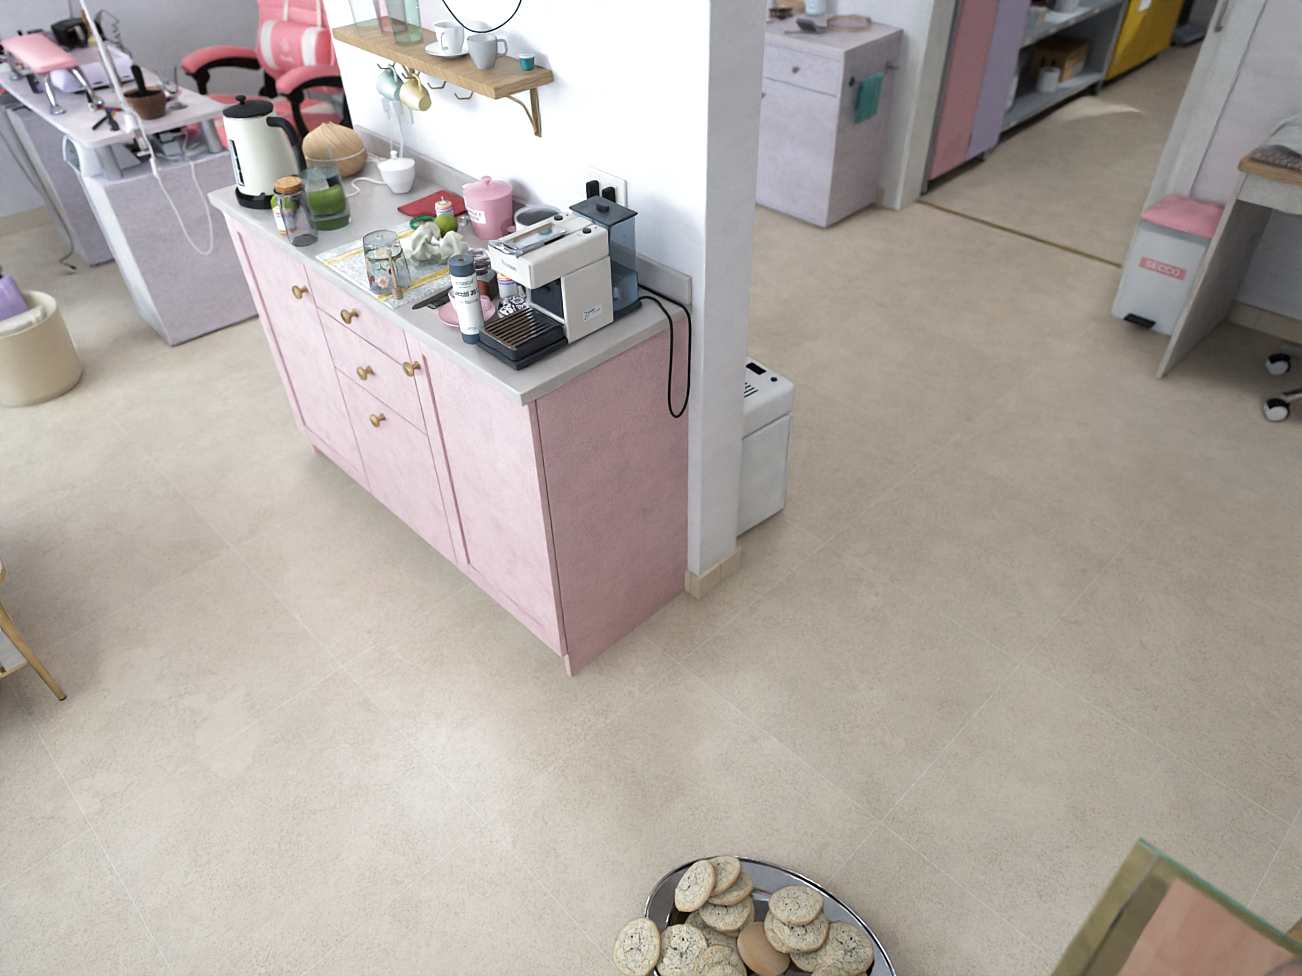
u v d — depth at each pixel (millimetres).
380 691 2252
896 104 4014
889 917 1815
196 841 1970
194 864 1932
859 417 3054
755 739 2125
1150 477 2792
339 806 2022
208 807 2029
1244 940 810
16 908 1875
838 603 2435
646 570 2290
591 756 2100
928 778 2041
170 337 3448
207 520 2740
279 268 2344
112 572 2585
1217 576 2481
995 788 2020
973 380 3201
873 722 2153
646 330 1843
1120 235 4000
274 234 2193
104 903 1876
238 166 2256
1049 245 3949
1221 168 3246
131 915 1856
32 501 2823
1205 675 2237
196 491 2842
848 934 1757
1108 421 3006
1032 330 3438
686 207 1788
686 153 1719
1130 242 3949
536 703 2214
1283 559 2523
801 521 2678
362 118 2549
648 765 2079
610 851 1928
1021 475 2812
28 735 2185
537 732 2152
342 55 2464
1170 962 797
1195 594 2434
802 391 3175
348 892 1877
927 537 2616
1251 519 2644
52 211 4058
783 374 3257
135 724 2199
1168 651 2294
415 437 2203
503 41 1887
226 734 2170
